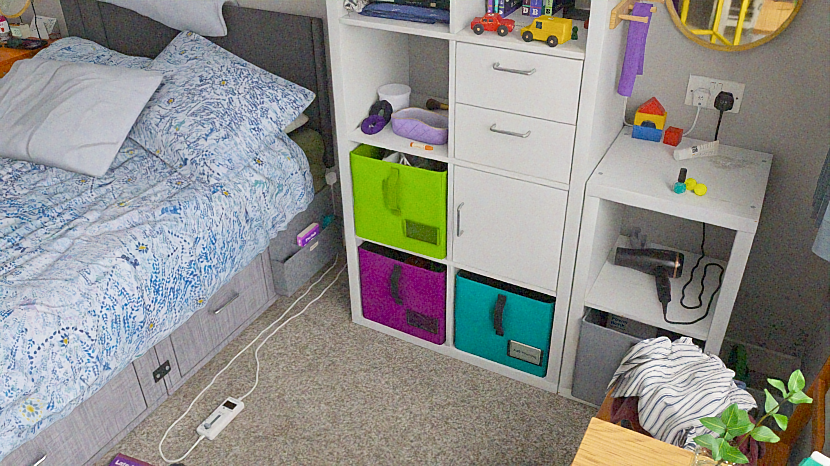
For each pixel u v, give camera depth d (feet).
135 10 8.650
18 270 5.663
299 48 7.920
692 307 6.276
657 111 6.272
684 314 6.228
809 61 5.736
